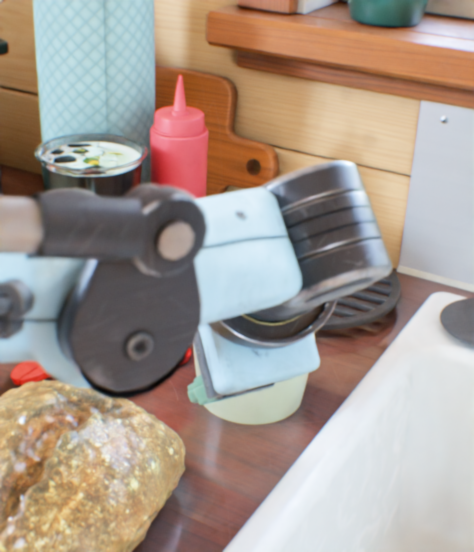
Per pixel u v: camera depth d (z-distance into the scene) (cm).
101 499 52.3
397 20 84.8
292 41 85.8
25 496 50.9
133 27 82.3
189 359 77.5
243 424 70.0
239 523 60.3
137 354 28.4
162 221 25.6
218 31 89.2
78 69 82.2
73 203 24.2
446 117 86.1
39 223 23.4
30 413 54.9
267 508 60.2
